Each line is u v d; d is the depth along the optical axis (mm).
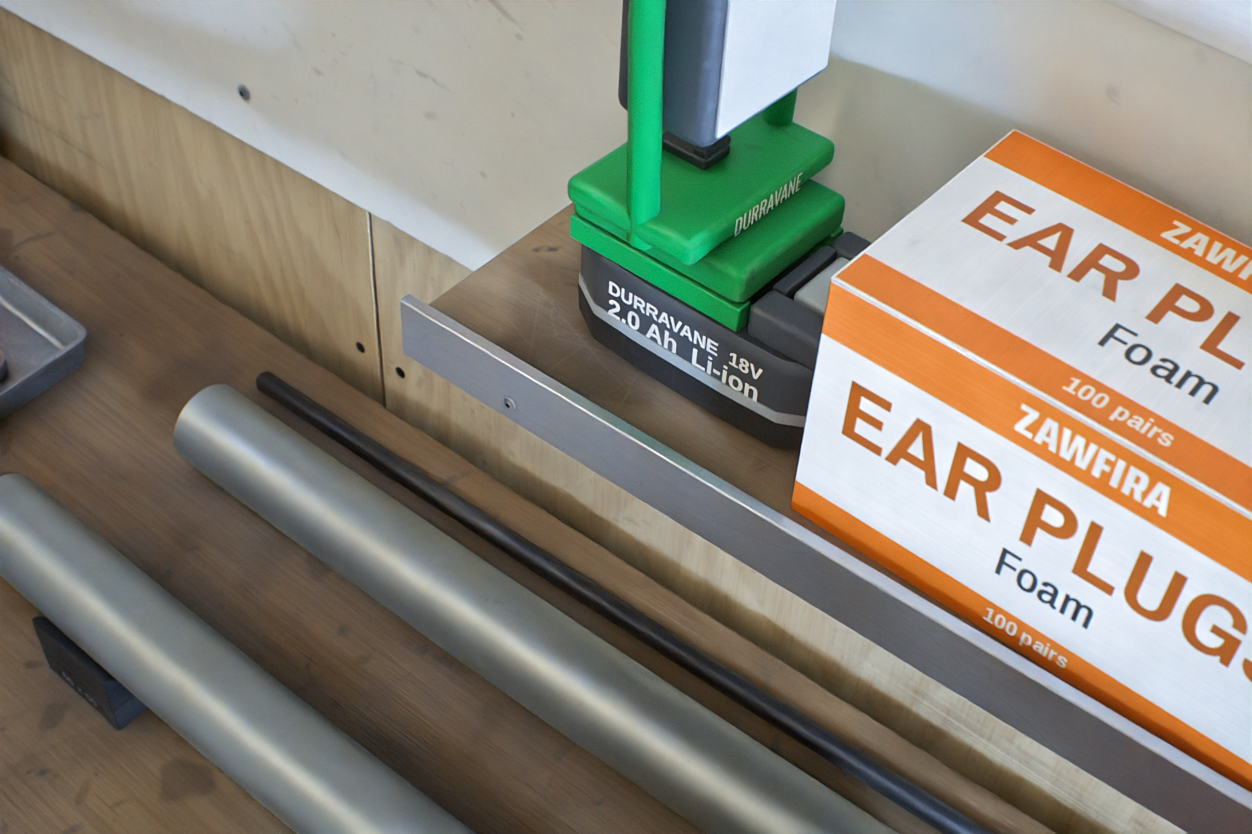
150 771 753
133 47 952
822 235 588
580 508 943
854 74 606
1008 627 525
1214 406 459
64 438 913
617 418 585
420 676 803
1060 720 508
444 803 749
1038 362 470
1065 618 503
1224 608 453
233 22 865
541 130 747
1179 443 447
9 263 1027
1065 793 794
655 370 609
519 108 748
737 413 590
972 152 590
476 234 826
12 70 1125
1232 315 490
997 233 515
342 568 820
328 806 666
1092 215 525
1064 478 471
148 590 745
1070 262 506
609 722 738
